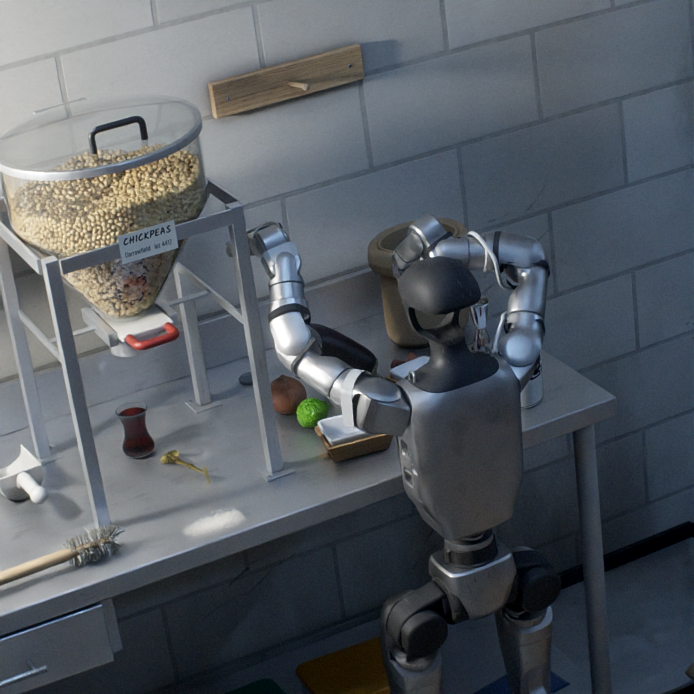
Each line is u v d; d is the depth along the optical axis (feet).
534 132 13.675
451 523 11.064
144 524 11.329
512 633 11.869
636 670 13.666
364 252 13.388
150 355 12.840
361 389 10.753
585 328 14.448
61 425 12.586
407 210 13.428
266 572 13.912
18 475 11.592
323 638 14.334
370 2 12.769
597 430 14.825
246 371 12.968
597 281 14.353
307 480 11.567
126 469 11.953
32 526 11.458
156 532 11.232
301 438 12.043
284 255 11.165
